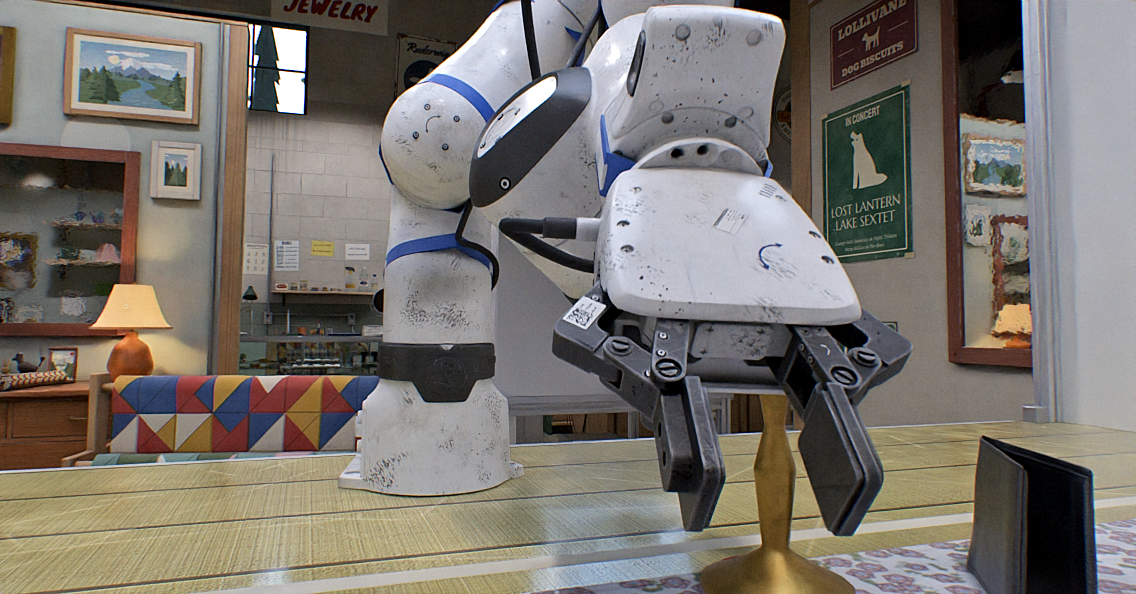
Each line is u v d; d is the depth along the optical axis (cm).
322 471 76.5
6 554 48.9
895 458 87.1
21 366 317.8
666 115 34.6
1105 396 115.6
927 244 233.8
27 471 76.8
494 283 77.2
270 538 52.9
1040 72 124.5
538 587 43.6
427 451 66.9
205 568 46.4
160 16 354.4
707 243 28.7
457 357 68.4
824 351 25.7
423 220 75.1
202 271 354.5
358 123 684.0
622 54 41.8
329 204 671.9
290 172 662.4
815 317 26.6
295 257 659.9
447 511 60.9
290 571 46.0
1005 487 39.7
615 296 26.7
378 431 68.6
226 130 361.0
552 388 297.2
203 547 50.7
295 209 662.1
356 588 43.2
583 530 55.7
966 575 46.1
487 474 69.3
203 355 352.8
